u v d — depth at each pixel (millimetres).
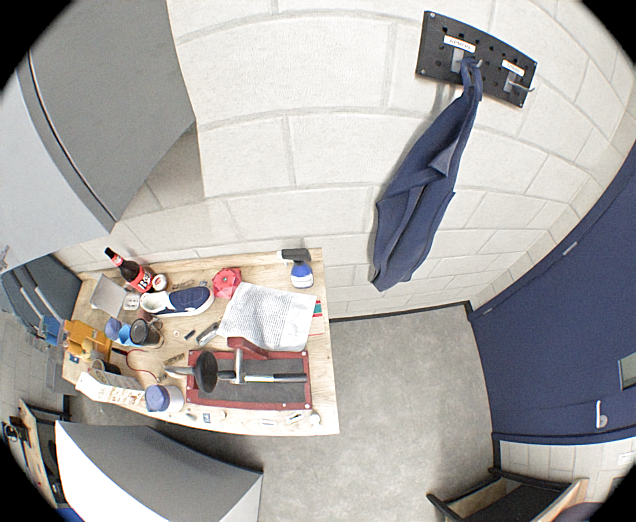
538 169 463
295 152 449
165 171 424
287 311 694
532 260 892
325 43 248
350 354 1451
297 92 330
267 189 531
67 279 636
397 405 1243
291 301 712
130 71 128
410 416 1193
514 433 802
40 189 81
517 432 779
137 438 712
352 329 1549
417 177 440
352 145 444
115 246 616
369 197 585
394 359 1420
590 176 421
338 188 551
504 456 797
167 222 572
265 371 570
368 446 1097
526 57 178
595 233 455
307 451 1085
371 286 1094
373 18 203
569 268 630
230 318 677
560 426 470
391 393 1291
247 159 447
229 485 655
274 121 378
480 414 1128
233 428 491
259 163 461
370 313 1485
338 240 745
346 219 657
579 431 326
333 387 569
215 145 400
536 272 855
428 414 1187
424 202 500
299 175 505
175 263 728
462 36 203
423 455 1022
